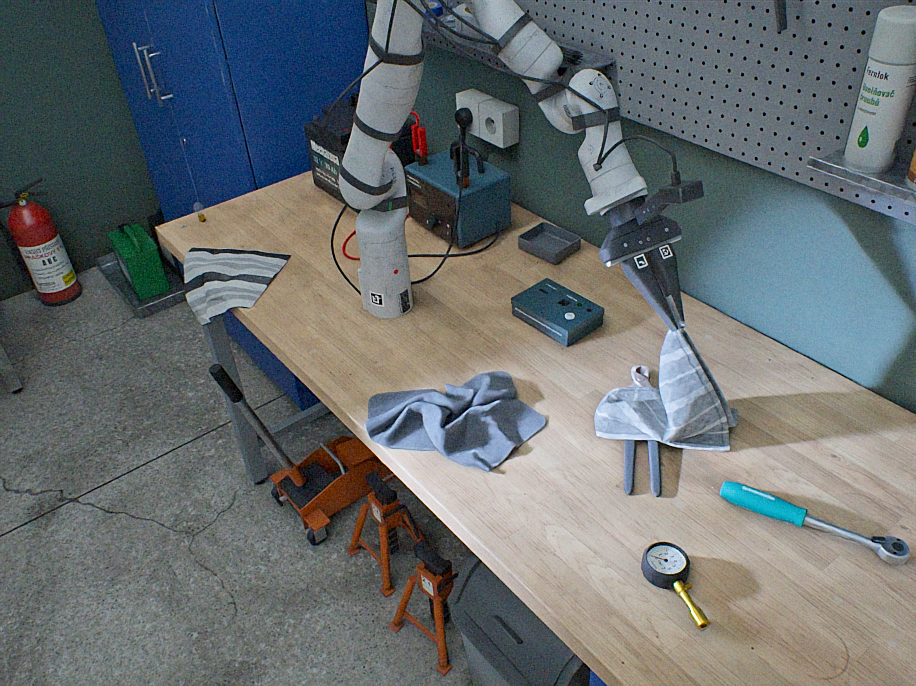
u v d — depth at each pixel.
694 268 1.601
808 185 1.300
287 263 1.815
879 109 1.063
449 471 1.296
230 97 2.027
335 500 2.328
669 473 1.267
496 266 1.758
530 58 1.193
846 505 1.200
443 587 1.911
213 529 2.367
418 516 2.361
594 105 1.188
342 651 2.038
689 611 1.077
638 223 1.205
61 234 3.407
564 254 1.753
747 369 1.448
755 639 1.041
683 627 1.059
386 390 1.459
